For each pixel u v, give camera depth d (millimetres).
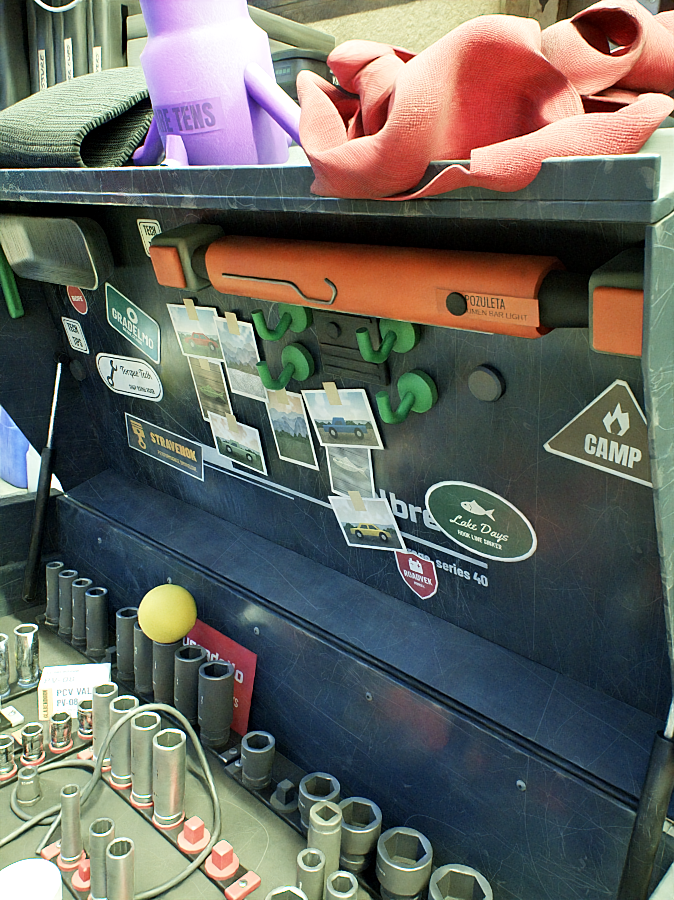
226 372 772
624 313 389
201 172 403
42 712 816
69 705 820
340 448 698
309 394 690
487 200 295
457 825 639
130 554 941
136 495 1018
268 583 808
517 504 582
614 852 542
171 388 866
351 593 772
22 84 1192
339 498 735
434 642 694
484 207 297
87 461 1073
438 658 676
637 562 530
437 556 679
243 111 428
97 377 985
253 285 587
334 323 616
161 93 427
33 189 535
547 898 587
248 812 707
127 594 961
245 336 714
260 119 435
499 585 640
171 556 886
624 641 574
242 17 423
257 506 859
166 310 795
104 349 934
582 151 272
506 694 630
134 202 458
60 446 1038
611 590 558
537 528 579
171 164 435
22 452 1543
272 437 771
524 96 308
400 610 738
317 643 726
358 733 705
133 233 768
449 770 636
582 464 523
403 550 704
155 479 1012
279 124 421
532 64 290
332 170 306
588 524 544
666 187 264
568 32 299
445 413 588
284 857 660
